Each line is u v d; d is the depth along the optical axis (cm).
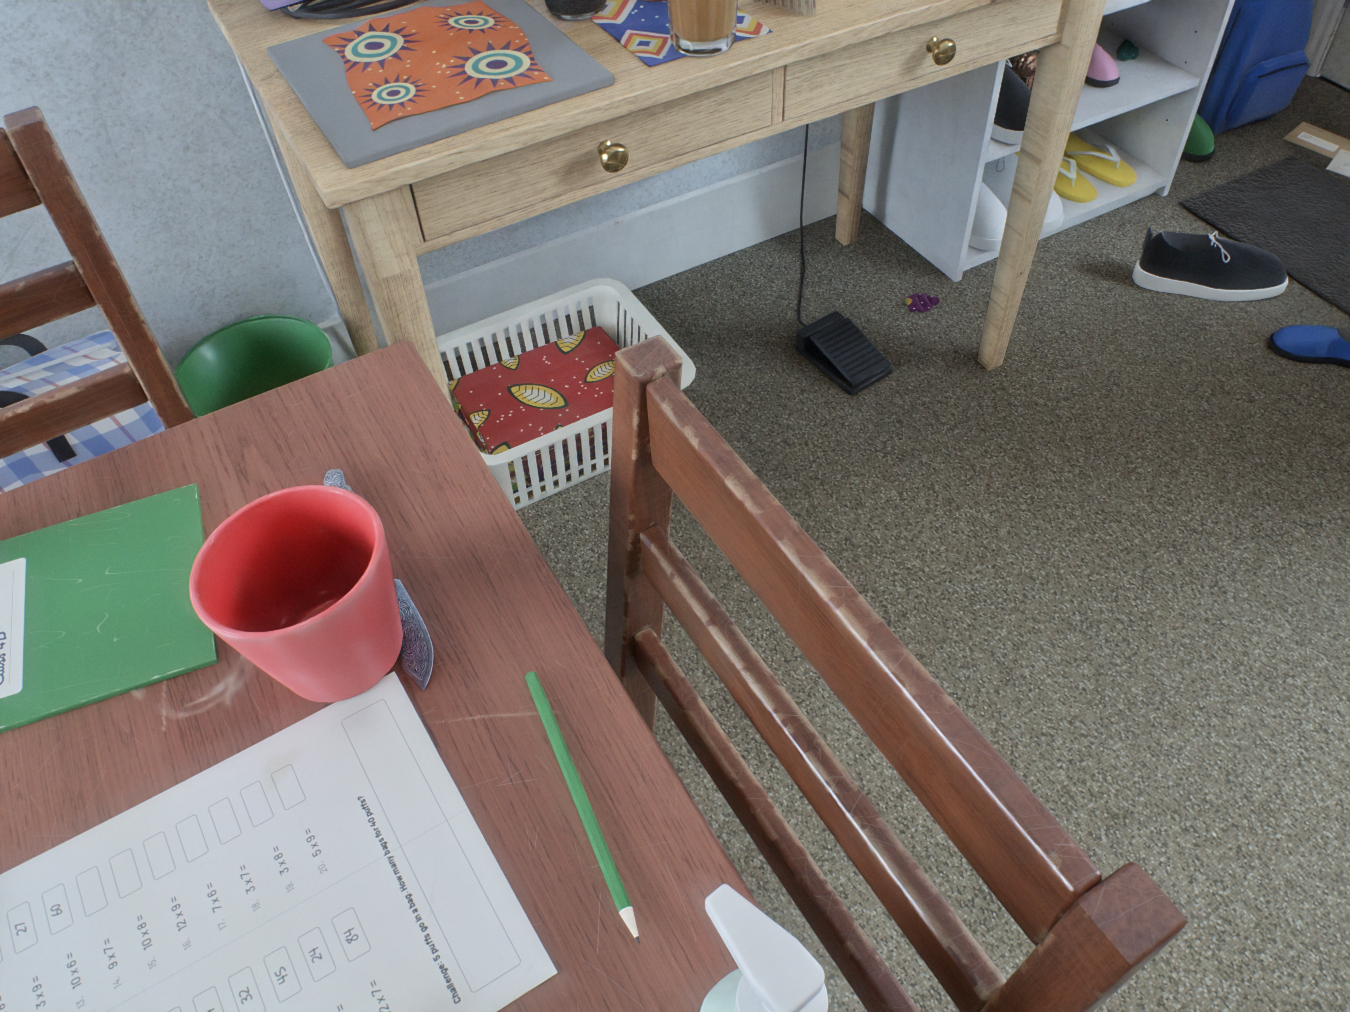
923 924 50.4
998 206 199.6
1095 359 189.1
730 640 60.9
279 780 58.6
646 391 57.8
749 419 181.9
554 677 62.6
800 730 56.9
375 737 60.2
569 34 118.1
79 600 67.0
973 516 166.0
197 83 141.4
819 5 121.0
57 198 83.8
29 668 63.6
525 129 104.9
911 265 209.1
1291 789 133.8
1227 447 173.8
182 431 77.6
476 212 112.9
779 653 150.6
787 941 35.9
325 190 98.7
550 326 182.5
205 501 72.9
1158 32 206.2
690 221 202.1
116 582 67.9
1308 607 152.2
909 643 150.9
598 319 186.8
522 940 52.3
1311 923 122.4
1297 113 244.4
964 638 151.1
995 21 132.3
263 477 74.2
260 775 58.8
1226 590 154.8
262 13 125.6
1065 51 141.3
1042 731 140.9
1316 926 122.1
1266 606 152.6
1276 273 194.5
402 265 111.0
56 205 84.0
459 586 67.3
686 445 55.7
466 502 72.0
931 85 187.4
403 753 59.5
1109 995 41.4
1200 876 126.9
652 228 198.5
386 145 101.2
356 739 60.2
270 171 155.2
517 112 105.9
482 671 63.0
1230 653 147.6
